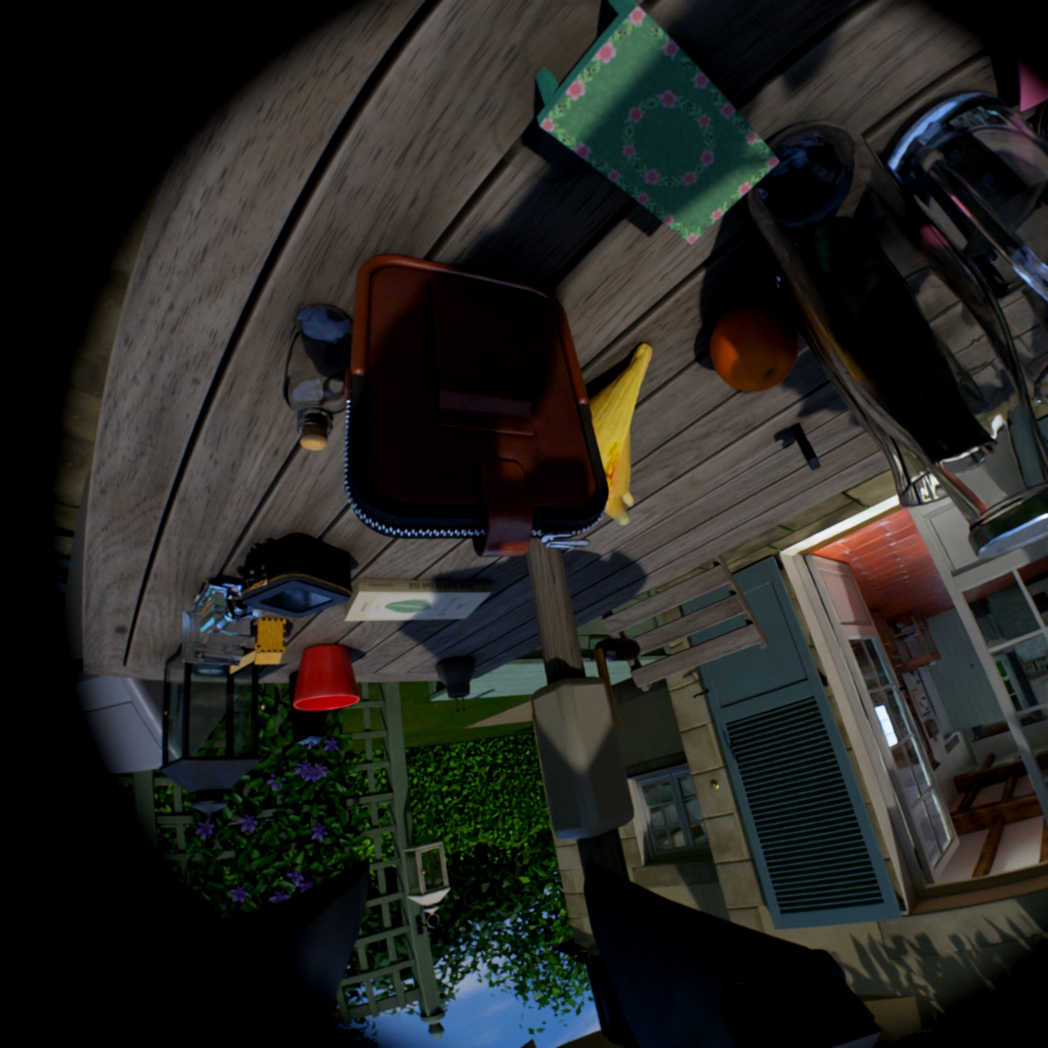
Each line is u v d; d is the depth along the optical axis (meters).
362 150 0.245
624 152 0.227
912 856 2.789
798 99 0.276
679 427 0.551
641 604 1.500
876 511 3.244
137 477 0.400
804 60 0.255
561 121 0.207
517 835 8.381
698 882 5.235
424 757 7.937
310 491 0.490
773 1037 0.079
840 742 2.957
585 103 0.203
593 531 0.737
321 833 1.751
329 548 0.580
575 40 0.226
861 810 2.800
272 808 1.698
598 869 0.148
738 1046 0.077
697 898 5.207
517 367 0.292
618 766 0.507
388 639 0.923
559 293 0.364
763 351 0.384
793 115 0.284
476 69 0.226
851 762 2.943
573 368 0.325
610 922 0.131
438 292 0.301
